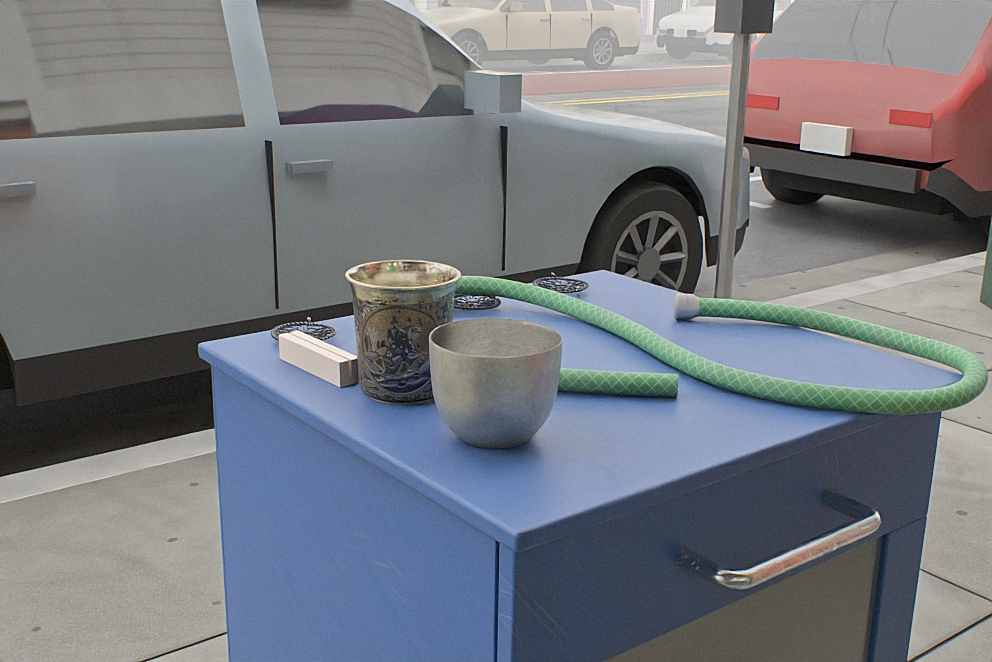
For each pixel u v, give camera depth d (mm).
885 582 844
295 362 818
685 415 738
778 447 695
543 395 663
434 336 691
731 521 708
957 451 3275
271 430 811
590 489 627
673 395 766
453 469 650
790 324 934
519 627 613
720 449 685
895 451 808
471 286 967
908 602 873
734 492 702
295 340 817
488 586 622
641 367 829
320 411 734
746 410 749
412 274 785
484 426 660
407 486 673
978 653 2277
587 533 628
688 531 683
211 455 3158
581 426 717
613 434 705
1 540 2663
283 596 844
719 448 686
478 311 964
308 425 763
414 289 716
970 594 2499
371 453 680
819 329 928
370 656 748
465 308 949
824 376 817
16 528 2722
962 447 3304
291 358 822
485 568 621
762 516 727
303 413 744
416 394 745
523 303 990
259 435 829
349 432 702
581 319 936
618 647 669
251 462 849
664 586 682
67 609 2378
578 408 747
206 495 2913
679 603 695
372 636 741
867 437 780
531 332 712
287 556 826
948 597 2485
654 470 653
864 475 790
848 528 714
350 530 740
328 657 799
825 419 735
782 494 735
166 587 2470
